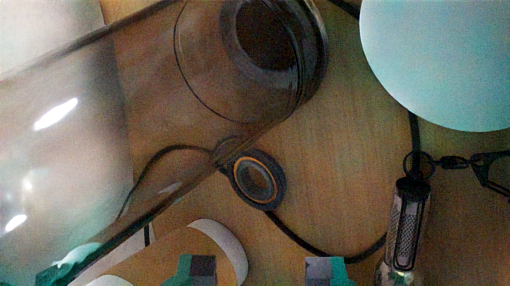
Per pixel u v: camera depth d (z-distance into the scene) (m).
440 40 0.211
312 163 0.324
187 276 0.256
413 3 0.212
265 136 0.339
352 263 0.327
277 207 0.352
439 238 0.291
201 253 0.362
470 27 0.203
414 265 0.289
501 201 0.264
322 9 0.288
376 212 0.309
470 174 0.269
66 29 0.452
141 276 0.341
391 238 0.288
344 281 0.246
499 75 0.202
